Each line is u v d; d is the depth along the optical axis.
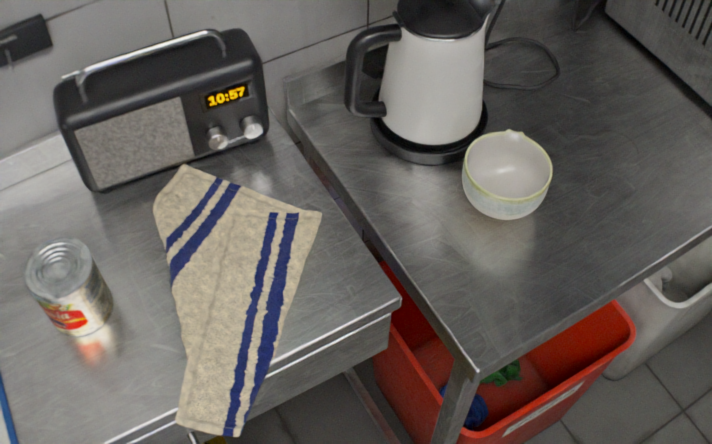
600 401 1.783
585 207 1.021
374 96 1.111
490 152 1.019
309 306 0.828
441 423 1.137
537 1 1.250
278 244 0.867
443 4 0.934
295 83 1.087
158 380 0.769
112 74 0.831
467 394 1.012
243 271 0.836
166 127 0.860
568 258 0.968
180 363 0.782
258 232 0.877
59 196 0.916
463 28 0.911
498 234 0.990
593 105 1.144
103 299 0.790
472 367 0.875
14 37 0.771
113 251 0.867
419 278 0.947
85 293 0.749
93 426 0.733
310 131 1.097
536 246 0.979
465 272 0.953
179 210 0.892
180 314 0.804
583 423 1.748
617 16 1.247
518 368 1.798
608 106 1.144
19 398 0.747
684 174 1.062
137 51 0.805
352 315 0.823
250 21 0.971
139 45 0.900
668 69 1.205
